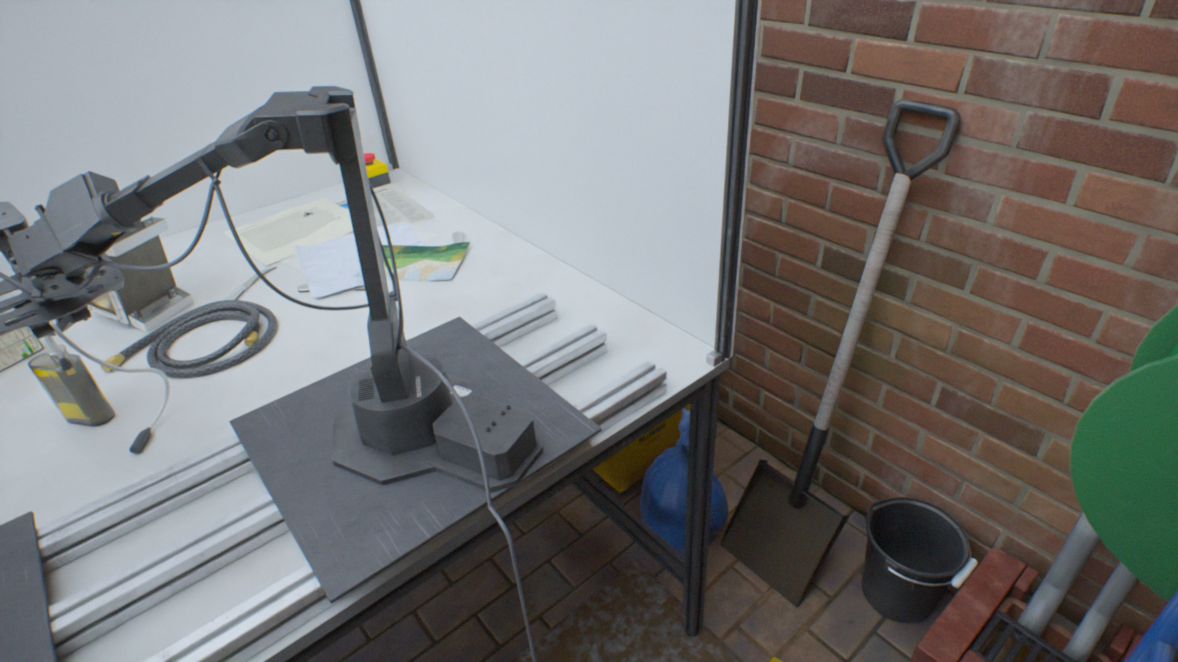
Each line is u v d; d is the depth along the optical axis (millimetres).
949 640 1265
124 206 659
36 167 1353
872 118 1323
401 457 850
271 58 1551
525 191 1369
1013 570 1381
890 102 1281
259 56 1533
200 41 1447
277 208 1663
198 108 1496
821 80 1373
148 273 1225
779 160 1535
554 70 1128
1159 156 997
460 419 839
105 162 1425
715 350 1066
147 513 845
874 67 1275
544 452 858
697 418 1155
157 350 1149
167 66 1427
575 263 1332
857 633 1528
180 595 762
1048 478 1343
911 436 1568
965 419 1436
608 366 1074
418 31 1444
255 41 1515
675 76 922
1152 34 947
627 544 1759
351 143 667
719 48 845
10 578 737
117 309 1196
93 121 1383
